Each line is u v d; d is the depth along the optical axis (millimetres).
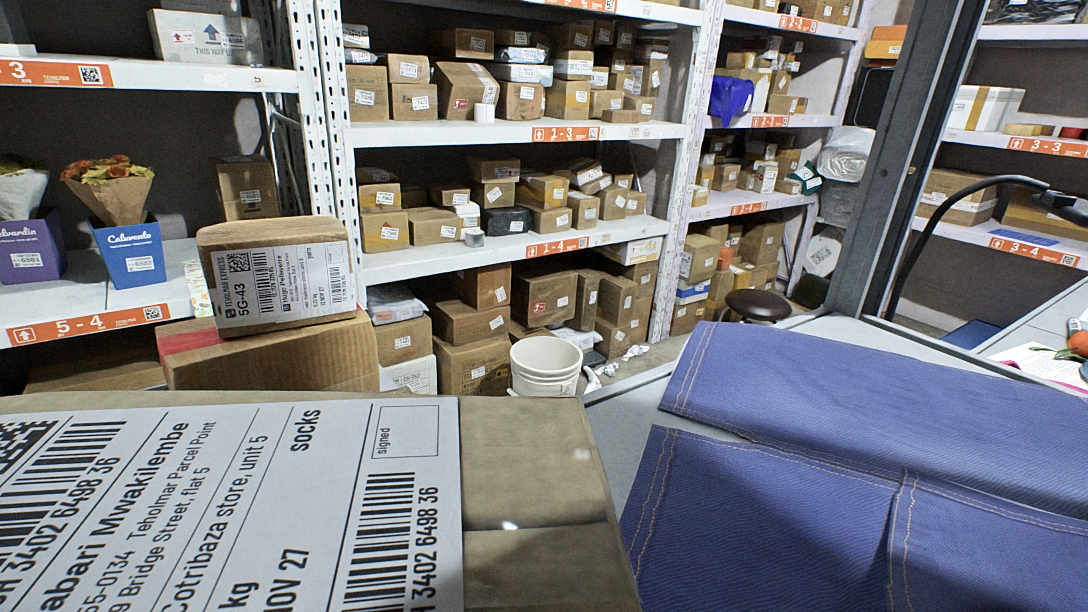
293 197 2077
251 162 1787
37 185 1470
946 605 199
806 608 219
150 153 1813
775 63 2866
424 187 2432
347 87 1678
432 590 94
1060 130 2555
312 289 579
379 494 114
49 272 1528
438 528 107
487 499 116
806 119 2920
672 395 358
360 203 1856
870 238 481
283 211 2104
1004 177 609
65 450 119
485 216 2202
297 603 90
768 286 3519
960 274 3125
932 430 339
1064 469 311
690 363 400
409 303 2029
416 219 2007
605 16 2616
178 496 110
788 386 378
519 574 99
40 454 118
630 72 2464
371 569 97
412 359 2085
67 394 138
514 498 117
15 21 1526
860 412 353
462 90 1893
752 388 372
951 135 2596
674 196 2524
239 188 1791
